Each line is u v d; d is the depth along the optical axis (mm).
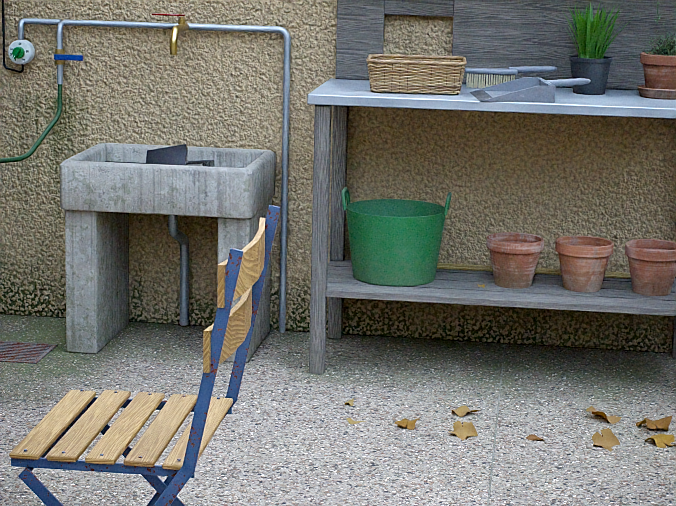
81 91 5212
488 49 4975
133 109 5200
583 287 4784
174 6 5112
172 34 4928
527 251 4766
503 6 4942
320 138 4641
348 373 4804
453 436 4240
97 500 3714
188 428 2807
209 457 4028
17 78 5233
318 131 4638
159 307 5326
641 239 4866
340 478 3900
